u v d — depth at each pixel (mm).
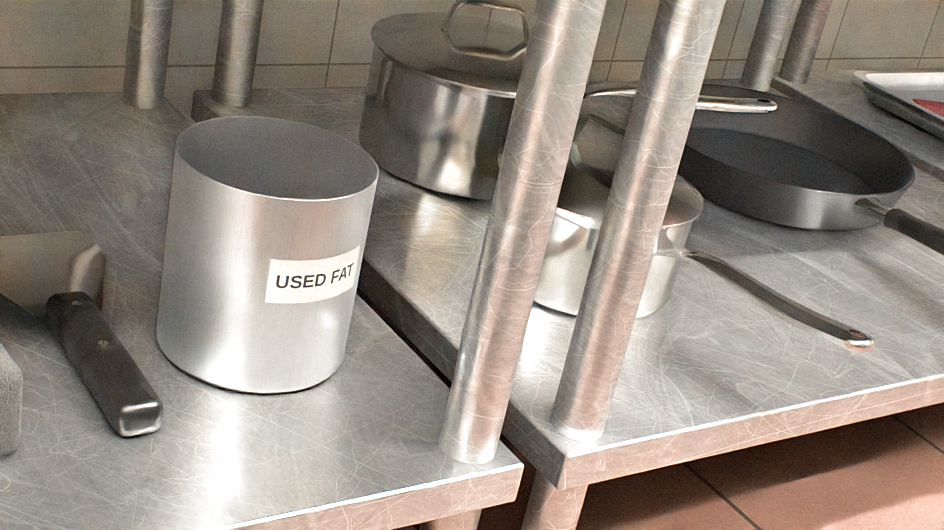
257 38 1313
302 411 884
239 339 868
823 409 1042
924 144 1666
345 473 834
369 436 874
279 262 845
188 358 886
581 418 912
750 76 1723
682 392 1005
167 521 761
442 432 877
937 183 1545
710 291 1170
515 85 1198
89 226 1050
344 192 942
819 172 1484
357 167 927
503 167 795
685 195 1093
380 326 1003
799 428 1037
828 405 1044
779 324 1139
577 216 1035
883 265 1298
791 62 1783
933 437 1442
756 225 1324
